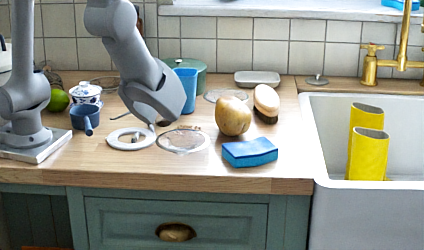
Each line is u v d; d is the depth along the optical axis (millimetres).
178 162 1167
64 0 1614
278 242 1210
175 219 1209
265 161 1160
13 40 1103
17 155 1158
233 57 1657
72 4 1617
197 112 1408
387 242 1144
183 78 1348
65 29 1648
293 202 1168
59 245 1932
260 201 1172
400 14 1558
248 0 1672
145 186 1137
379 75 1653
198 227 1209
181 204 1184
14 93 1130
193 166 1152
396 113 1556
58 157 1181
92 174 1134
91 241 1237
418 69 1637
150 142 1237
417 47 1611
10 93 1123
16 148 1174
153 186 1136
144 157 1186
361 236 1140
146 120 1116
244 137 1278
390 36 1604
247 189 1127
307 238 1225
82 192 1189
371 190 1095
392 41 1609
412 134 1578
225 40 1638
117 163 1160
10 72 1254
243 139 1269
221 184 1126
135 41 987
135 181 1134
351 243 1149
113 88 1484
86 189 1184
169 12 1590
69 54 1679
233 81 1616
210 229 1209
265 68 1665
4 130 1197
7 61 1246
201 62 1552
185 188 1134
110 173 1130
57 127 1321
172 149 1221
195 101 1475
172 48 1656
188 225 1206
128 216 1213
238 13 1581
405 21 1527
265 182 1119
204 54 1658
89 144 1239
